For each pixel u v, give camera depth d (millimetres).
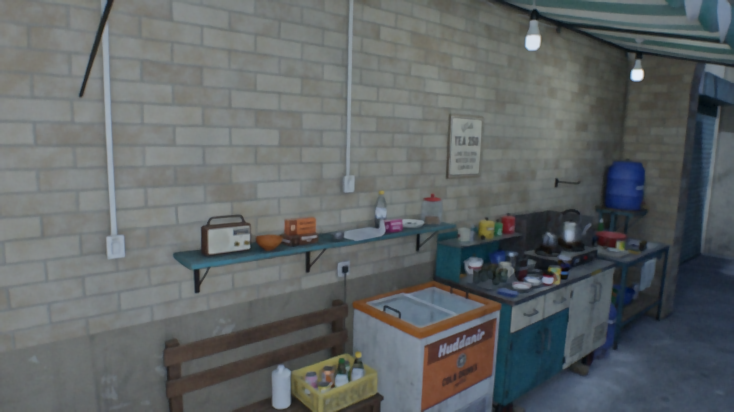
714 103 6750
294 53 2218
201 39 1929
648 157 4595
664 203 4511
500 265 3000
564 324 3036
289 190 2301
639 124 4637
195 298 2060
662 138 4480
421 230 2619
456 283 2892
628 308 4204
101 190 1760
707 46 3123
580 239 3443
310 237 2205
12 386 1641
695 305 5001
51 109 1619
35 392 1693
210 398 2167
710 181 7314
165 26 1830
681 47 3352
